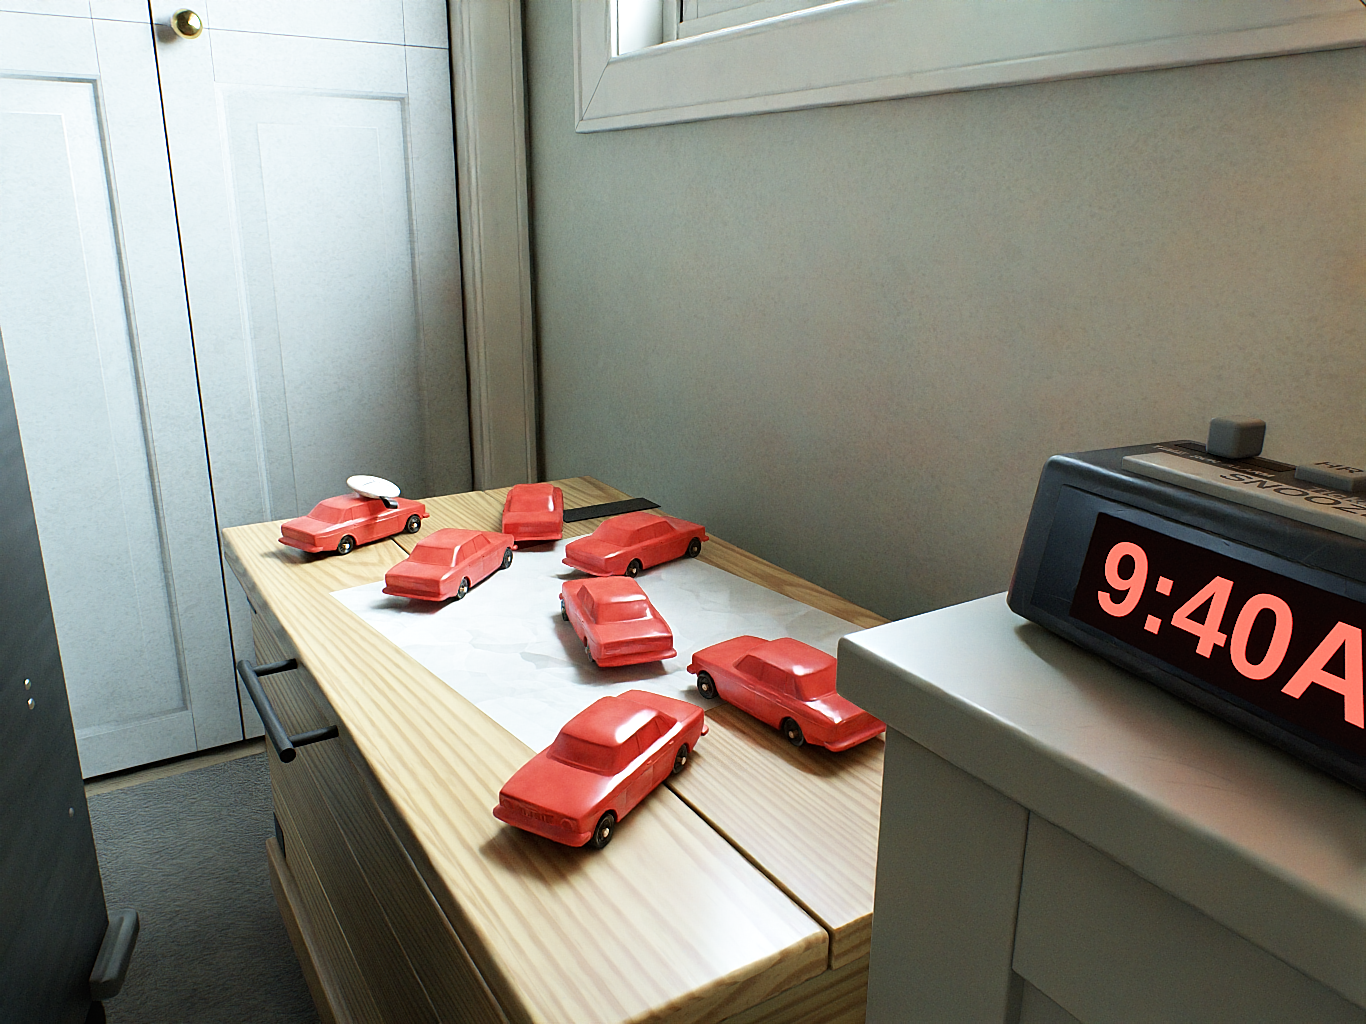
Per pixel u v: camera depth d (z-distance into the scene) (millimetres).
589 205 1369
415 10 1395
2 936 689
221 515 1422
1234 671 272
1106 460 333
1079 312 753
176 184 1296
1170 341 696
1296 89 605
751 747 625
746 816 555
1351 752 244
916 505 927
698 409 1214
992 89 790
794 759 612
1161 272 694
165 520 1385
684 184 1169
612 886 497
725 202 1107
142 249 1293
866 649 331
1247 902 229
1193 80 657
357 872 768
